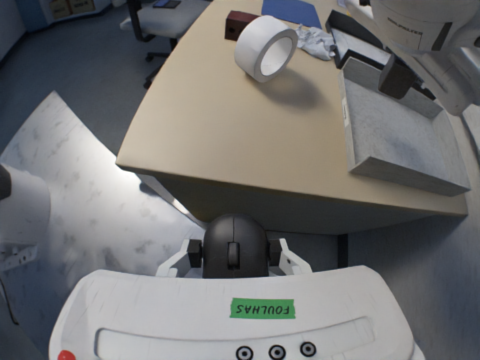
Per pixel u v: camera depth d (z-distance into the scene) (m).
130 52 1.114
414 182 0.321
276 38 0.242
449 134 0.401
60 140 0.233
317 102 0.347
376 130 0.363
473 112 0.358
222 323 0.077
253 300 0.091
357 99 0.382
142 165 0.222
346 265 0.926
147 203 0.258
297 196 0.288
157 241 0.245
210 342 0.068
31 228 0.152
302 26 0.454
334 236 1.060
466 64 0.105
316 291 0.102
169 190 0.390
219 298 0.089
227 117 0.282
